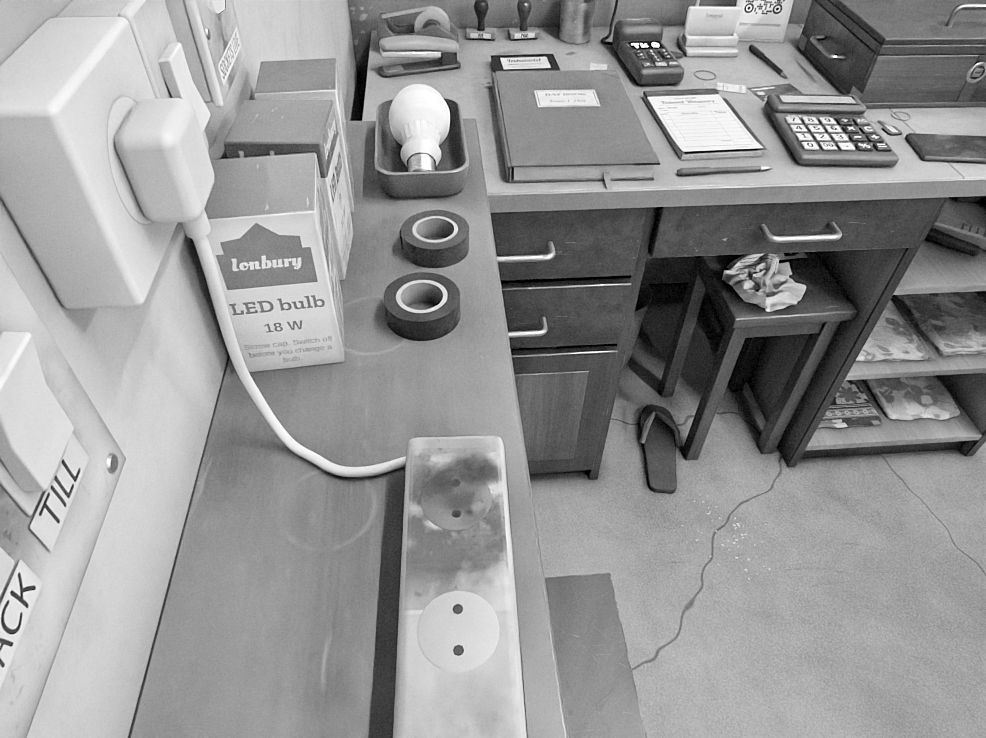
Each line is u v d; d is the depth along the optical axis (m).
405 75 1.215
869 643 1.278
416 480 0.367
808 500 1.498
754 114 1.130
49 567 0.181
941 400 1.590
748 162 1.018
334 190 0.501
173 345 0.384
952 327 1.429
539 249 1.040
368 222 0.597
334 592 0.358
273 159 0.427
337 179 0.513
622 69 1.249
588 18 1.302
